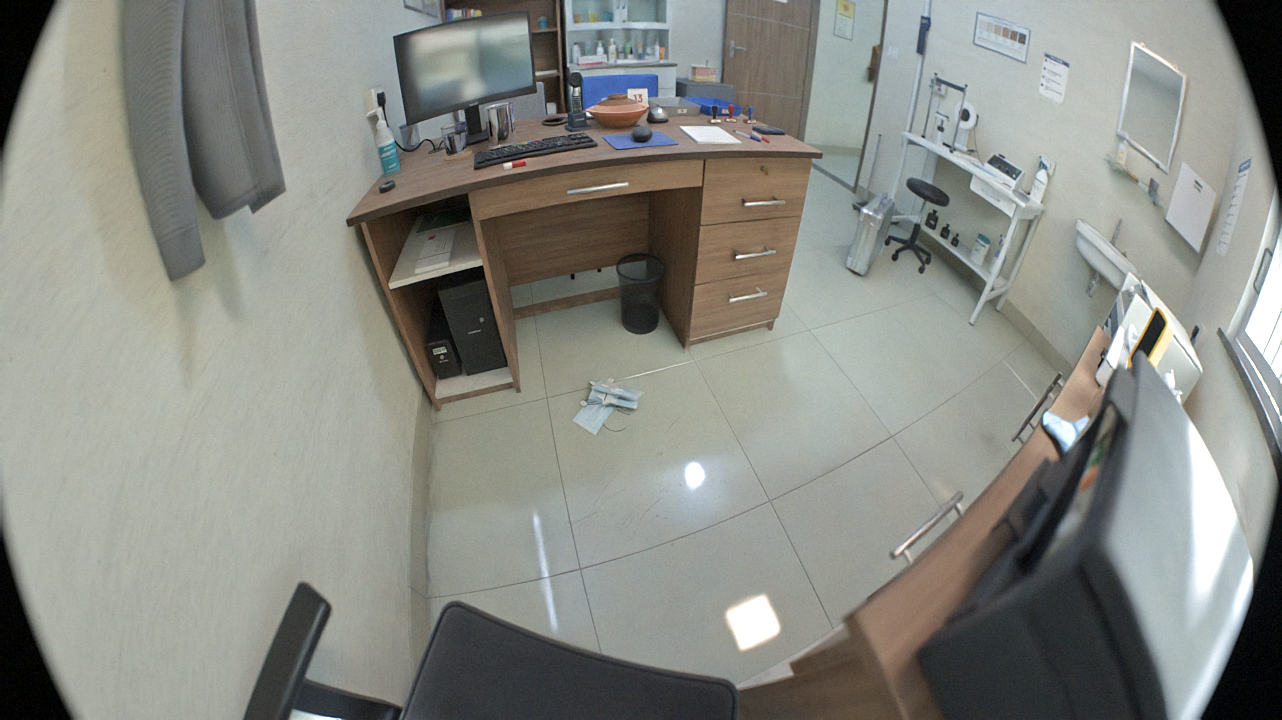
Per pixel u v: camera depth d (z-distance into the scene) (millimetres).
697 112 1383
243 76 217
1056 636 71
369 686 440
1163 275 511
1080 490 120
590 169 940
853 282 1924
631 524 1026
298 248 566
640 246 1744
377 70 973
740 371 1451
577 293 1819
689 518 1036
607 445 1219
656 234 1598
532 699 370
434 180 898
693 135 1102
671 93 2766
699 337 1500
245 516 311
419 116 1036
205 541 217
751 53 2910
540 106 1701
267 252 457
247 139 257
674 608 852
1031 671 79
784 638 771
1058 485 176
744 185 1129
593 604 860
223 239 333
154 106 114
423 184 884
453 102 1082
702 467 1157
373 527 693
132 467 125
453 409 1311
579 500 1078
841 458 1151
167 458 187
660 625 821
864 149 2739
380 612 594
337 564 510
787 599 846
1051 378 1332
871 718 193
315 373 596
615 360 1497
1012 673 91
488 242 1105
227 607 213
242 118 239
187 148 190
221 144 226
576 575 916
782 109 3340
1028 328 1573
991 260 1805
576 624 820
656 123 1263
